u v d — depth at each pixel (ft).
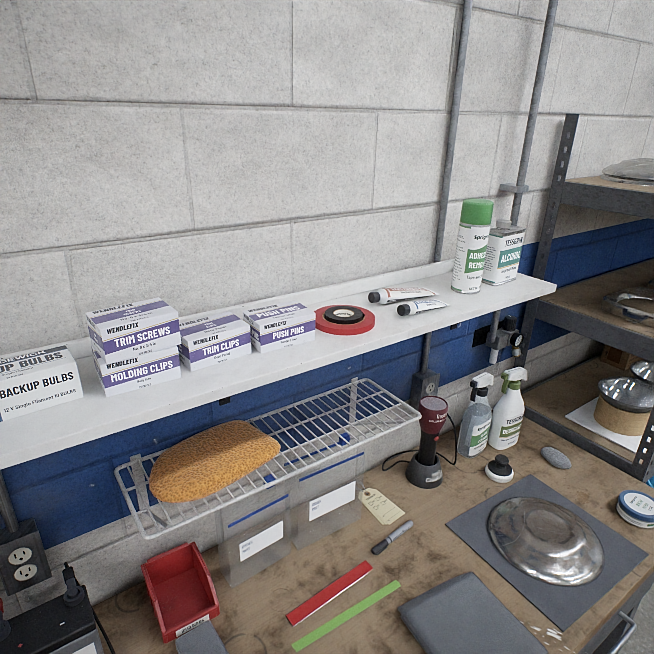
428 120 3.494
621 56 4.600
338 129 3.087
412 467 4.322
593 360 6.445
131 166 2.462
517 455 4.716
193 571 3.442
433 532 3.828
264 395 3.513
